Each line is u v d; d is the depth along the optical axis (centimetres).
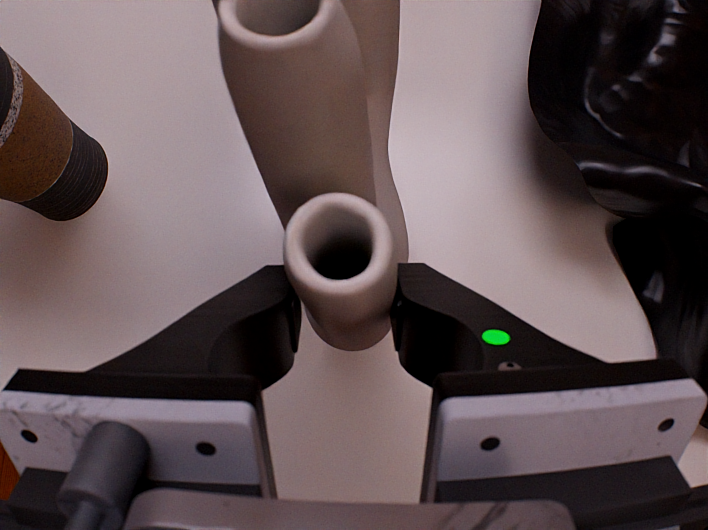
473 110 31.7
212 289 29.9
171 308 29.7
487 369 8.8
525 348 9.5
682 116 29.8
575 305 29.1
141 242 30.6
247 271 30.1
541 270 29.5
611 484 6.6
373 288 8.4
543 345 9.5
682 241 27.2
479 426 6.5
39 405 6.4
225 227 30.6
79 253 30.6
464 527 5.0
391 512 5.2
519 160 31.0
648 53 28.6
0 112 18.9
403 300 11.9
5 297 30.2
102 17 34.3
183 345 9.7
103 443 6.0
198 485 6.9
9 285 30.3
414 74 32.3
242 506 5.1
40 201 26.9
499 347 9.5
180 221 30.8
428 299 11.6
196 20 33.8
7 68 19.5
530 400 6.6
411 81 32.2
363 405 28.3
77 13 34.5
